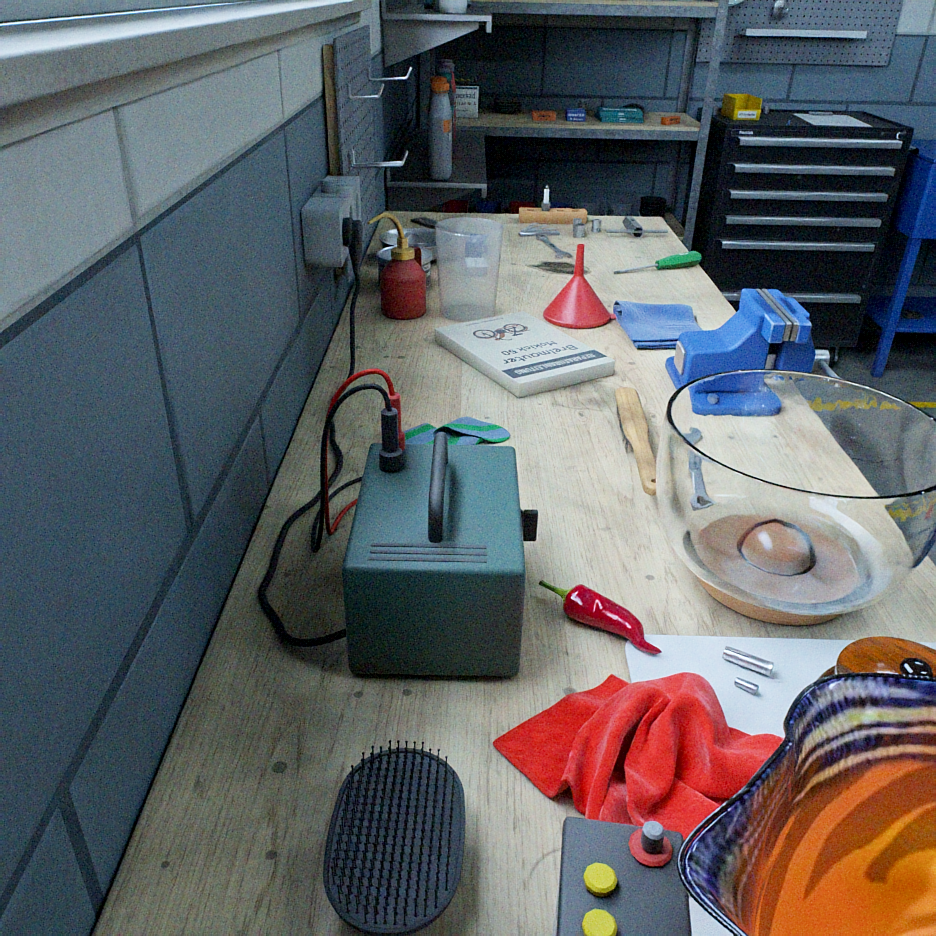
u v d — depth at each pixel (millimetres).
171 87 618
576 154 3515
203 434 710
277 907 521
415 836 525
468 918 517
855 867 467
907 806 465
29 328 428
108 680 530
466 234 1857
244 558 832
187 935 504
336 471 968
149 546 595
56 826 464
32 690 436
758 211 3173
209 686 681
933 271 3752
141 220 572
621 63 3340
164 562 625
